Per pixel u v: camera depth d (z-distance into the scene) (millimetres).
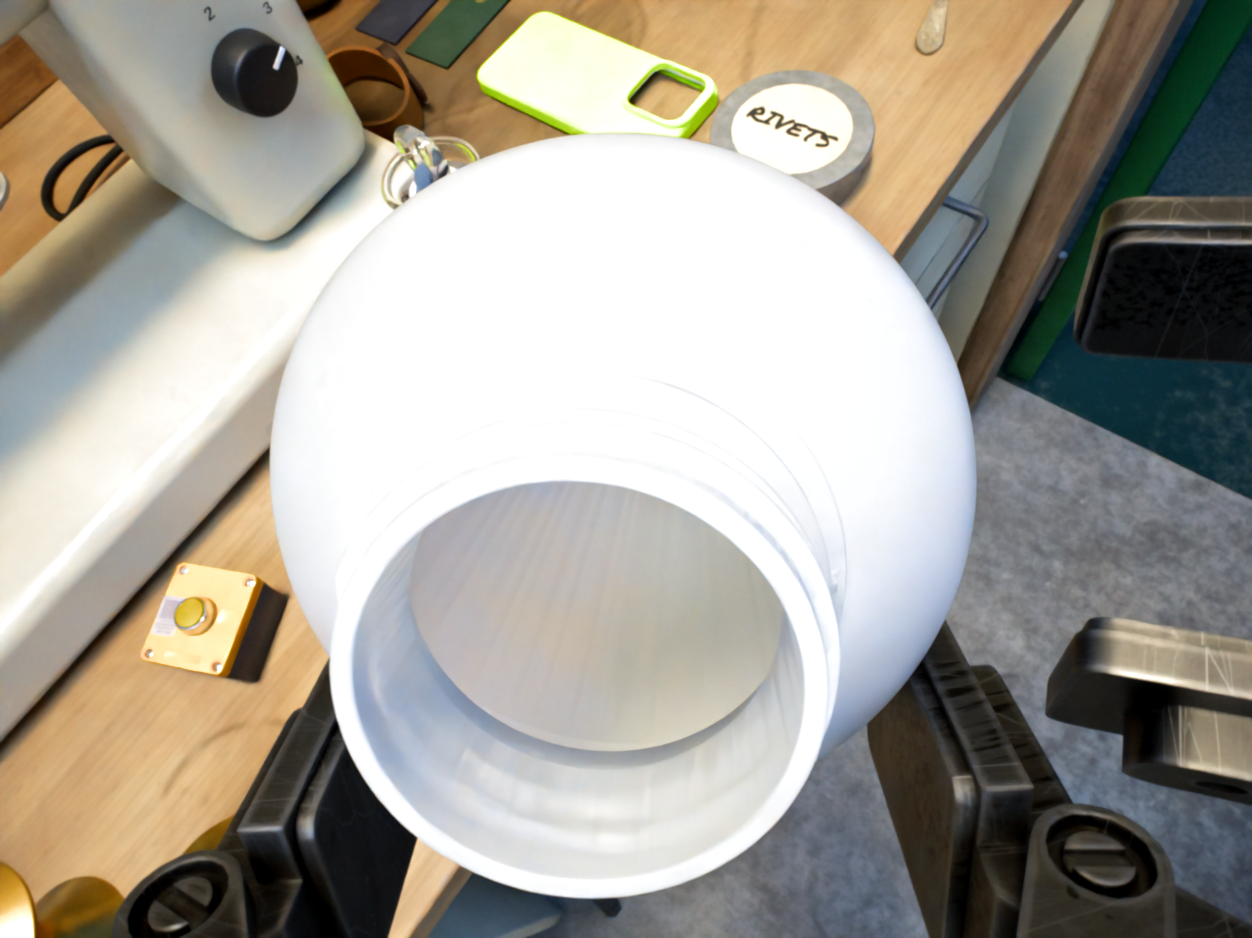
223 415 412
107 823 390
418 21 593
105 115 395
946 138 493
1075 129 722
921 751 100
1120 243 121
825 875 1049
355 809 103
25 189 574
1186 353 138
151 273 446
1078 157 742
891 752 116
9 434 414
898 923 1018
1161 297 128
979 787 86
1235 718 96
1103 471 1216
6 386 427
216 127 371
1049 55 684
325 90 408
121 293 443
